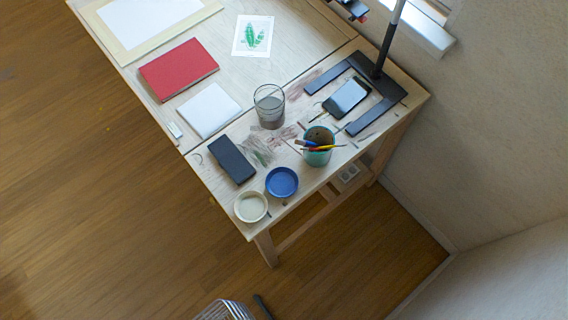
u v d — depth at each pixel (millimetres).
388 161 1611
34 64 2153
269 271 1646
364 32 1190
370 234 1705
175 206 1780
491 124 988
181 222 1746
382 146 1410
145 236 1722
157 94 1072
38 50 2196
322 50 1150
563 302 612
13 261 1687
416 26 924
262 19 1207
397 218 1733
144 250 1696
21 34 2250
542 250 881
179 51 1136
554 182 936
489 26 815
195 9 1219
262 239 1033
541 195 1000
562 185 921
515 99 878
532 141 913
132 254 1689
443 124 1151
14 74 2126
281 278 1633
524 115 885
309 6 1227
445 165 1279
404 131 1271
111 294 1620
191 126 1044
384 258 1659
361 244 1687
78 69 2132
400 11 848
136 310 1590
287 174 975
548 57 751
